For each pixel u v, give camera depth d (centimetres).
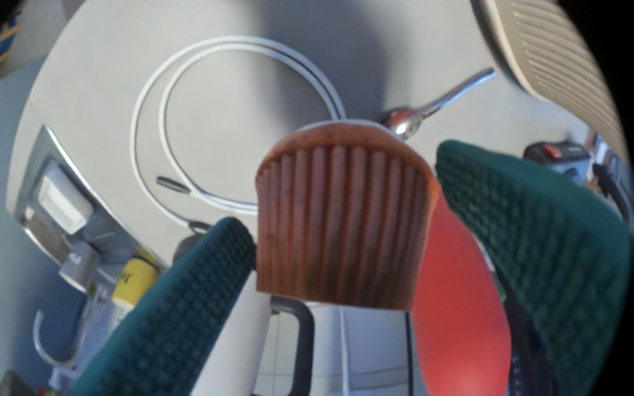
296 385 19.6
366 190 5.1
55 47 6.2
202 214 23.8
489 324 7.2
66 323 51.7
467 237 11.3
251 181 19.9
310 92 13.4
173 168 18.9
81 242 31.8
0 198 25.7
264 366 37.6
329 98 13.3
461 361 7.2
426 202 5.5
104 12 6.3
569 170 8.1
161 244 29.4
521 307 15.2
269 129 15.9
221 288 5.7
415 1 6.9
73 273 27.6
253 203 22.1
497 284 14.1
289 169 5.9
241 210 22.3
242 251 7.2
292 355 37.9
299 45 10.9
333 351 36.3
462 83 10.5
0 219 26.0
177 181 20.1
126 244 31.4
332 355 35.8
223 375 17.8
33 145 13.8
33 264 41.9
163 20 8.6
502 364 5.6
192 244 25.3
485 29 6.2
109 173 19.2
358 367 32.7
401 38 9.4
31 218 37.2
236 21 9.5
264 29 10.1
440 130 14.1
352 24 9.4
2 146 23.0
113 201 22.7
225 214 23.6
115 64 10.4
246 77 12.7
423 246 5.6
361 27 9.4
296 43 10.8
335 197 5.0
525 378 9.5
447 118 13.1
